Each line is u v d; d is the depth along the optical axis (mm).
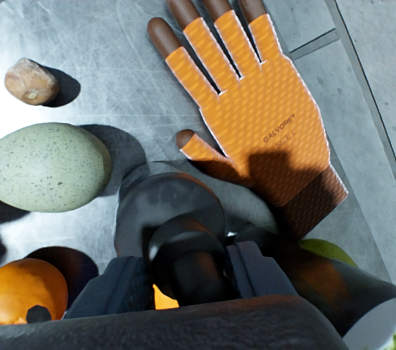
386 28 163
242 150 200
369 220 314
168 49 178
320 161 227
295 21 223
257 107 199
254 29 199
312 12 203
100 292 63
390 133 212
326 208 242
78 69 178
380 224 300
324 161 229
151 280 93
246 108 197
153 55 191
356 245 286
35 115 174
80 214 193
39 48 169
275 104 203
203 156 194
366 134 235
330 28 198
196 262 76
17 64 150
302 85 209
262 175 208
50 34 169
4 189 131
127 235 109
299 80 207
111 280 68
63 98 178
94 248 199
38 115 175
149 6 185
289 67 203
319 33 210
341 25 189
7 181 128
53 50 171
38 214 184
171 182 116
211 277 68
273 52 200
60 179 132
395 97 188
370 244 293
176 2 175
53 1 167
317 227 264
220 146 208
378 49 177
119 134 192
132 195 114
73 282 198
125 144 195
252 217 238
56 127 140
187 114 206
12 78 147
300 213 233
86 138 146
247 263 68
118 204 125
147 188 113
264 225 243
